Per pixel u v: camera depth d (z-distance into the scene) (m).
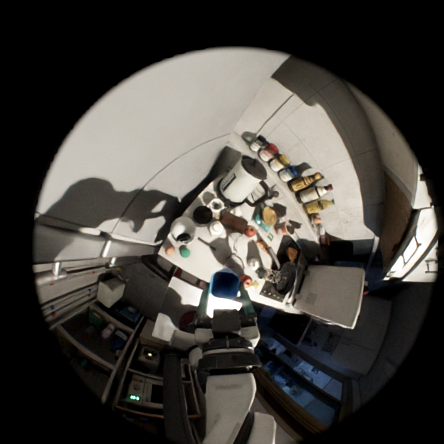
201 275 0.408
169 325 0.321
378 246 0.260
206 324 0.103
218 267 0.443
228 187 0.369
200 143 0.170
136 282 0.819
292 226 0.557
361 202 0.224
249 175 0.280
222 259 0.452
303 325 1.198
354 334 0.493
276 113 0.140
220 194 0.434
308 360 0.884
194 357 0.169
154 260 0.958
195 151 0.188
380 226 0.183
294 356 2.190
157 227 0.322
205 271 0.417
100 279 0.449
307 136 0.175
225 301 0.455
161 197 0.224
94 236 0.060
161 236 0.423
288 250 0.668
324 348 0.783
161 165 0.130
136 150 0.054
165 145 0.093
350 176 0.186
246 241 0.510
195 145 0.163
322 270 0.666
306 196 0.399
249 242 0.518
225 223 0.445
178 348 0.183
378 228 0.201
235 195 0.396
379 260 0.296
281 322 1.616
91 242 0.054
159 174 0.147
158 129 0.053
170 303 0.338
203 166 0.320
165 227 0.412
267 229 0.563
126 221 0.132
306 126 0.137
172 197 0.293
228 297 0.210
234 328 0.083
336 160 0.182
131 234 0.172
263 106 0.127
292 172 0.331
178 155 0.149
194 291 0.392
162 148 0.094
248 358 0.056
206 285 0.206
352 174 0.172
